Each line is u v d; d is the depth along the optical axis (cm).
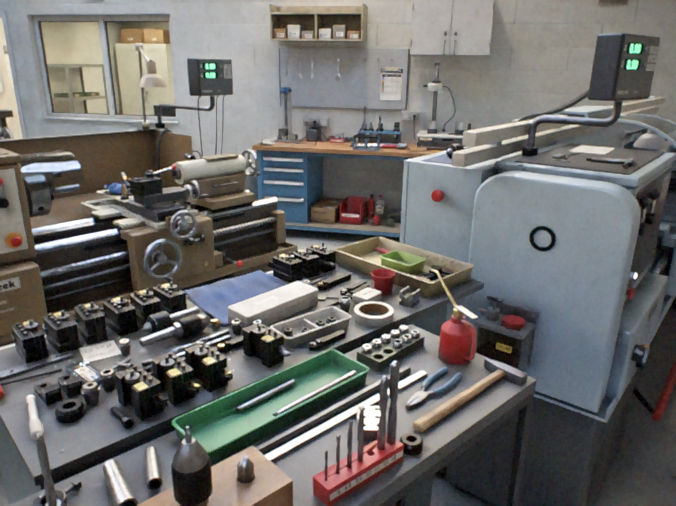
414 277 158.9
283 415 100.5
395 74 526.0
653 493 220.0
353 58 529.9
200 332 134.0
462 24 477.2
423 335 138.4
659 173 187.6
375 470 89.5
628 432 256.9
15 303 212.3
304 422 101.4
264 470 78.7
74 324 124.5
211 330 136.4
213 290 158.6
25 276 212.7
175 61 572.5
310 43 537.2
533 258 171.3
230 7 542.9
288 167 515.0
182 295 142.3
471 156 170.0
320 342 127.7
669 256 258.2
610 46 159.5
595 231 157.7
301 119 563.0
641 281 210.0
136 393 99.8
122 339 124.2
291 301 143.6
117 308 131.7
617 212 152.8
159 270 255.1
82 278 238.0
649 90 175.8
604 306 161.3
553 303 170.8
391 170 559.5
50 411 103.8
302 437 98.5
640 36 163.1
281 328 134.4
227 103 574.6
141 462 92.9
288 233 554.4
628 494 219.3
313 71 542.0
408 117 533.8
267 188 526.3
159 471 88.4
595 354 166.5
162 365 106.6
